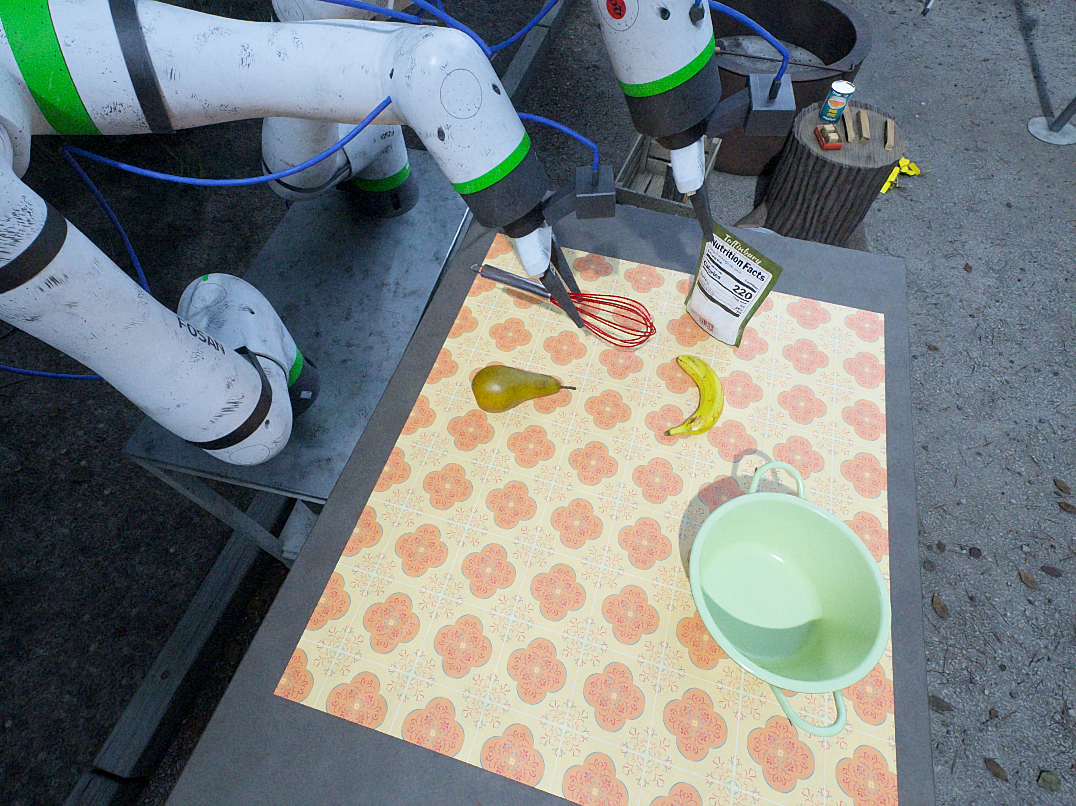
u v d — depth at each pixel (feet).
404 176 4.071
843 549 2.224
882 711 2.197
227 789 2.067
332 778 2.082
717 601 2.394
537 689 2.225
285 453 3.200
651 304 3.248
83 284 1.692
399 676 2.248
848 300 3.272
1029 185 8.505
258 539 4.545
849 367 3.024
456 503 2.620
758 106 1.994
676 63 1.840
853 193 6.612
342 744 2.135
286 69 1.956
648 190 8.362
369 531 2.550
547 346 3.091
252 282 3.864
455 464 2.722
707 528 2.196
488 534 2.544
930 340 7.029
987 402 6.570
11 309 1.617
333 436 3.256
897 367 3.031
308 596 2.409
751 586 2.427
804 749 2.130
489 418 2.855
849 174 6.417
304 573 2.458
